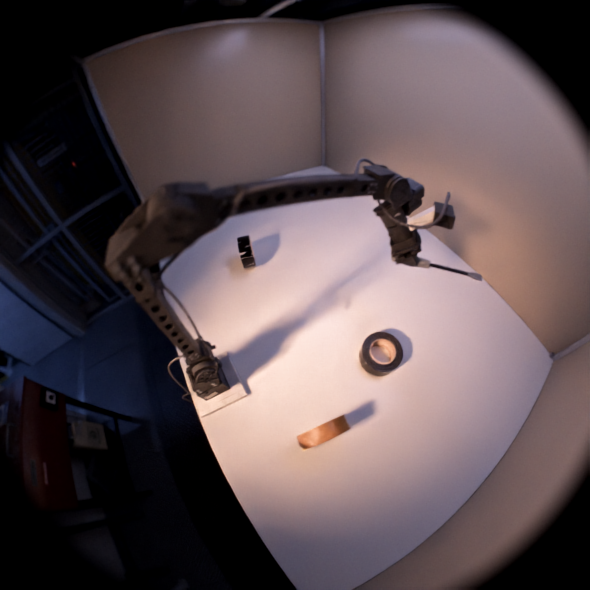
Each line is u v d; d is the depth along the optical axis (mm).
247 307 818
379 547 349
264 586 640
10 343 1136
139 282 266
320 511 431
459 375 611
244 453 535
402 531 367
